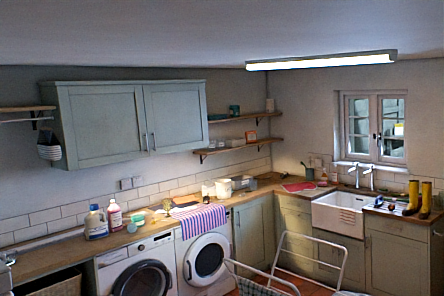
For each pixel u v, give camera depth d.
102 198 3.435
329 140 4.358
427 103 3.600
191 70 4.010
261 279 4.114
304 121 4.545
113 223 3.130
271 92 4.807
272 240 4.240
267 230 4.166
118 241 2.951
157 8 0.818
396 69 3.740
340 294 2.150
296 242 4.085
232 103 4.439
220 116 4.061
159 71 3.750
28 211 3.053
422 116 3.647
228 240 3.809
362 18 1.024
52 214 3.164
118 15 0.896
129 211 3.632
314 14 0.934
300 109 4.556
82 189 3.319
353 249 3.645
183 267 3.436
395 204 3.551
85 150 3.029
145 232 3.103
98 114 3.079
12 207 2.977
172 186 3.930
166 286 3.289
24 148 3.002
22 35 1.235
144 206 3.726
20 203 3.011
